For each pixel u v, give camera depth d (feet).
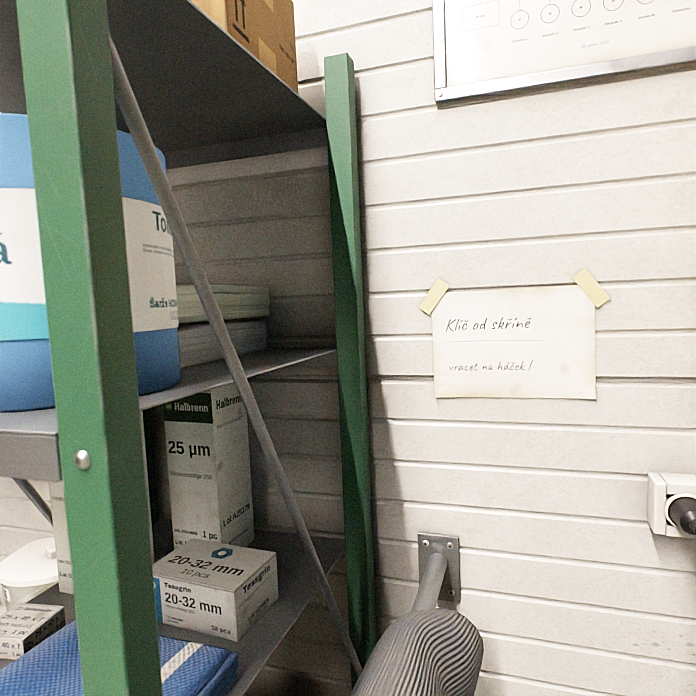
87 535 0.984
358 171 2.455
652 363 2.146
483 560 2.457
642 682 2.287
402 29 2.324
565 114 2.153
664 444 2.163
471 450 2.421
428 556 2.521
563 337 2.239
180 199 2.778
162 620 1.998
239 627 1.880
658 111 2.048
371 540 2.559
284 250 2.617
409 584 2.593
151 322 1.372
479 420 2.395
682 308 2.092
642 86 2.056
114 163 0.974
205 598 1.903
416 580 2.575
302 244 2.583
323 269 2.561
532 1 2.136
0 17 1.427
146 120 2.256
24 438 1.010
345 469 2.484
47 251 0.944
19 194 1.157
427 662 1.780
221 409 2.407
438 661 1.856
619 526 2.251
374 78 2.386
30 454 1.010
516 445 2.354
